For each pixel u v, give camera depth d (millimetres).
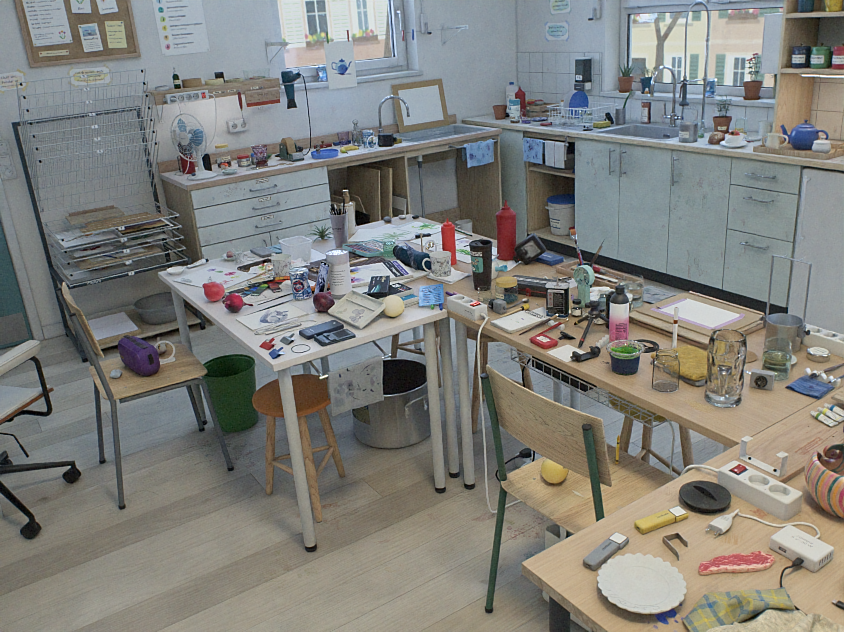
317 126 5349
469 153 5349
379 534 2714
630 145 4687
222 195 4525
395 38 5623
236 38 4876
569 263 2953
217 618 2380
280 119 5186
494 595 2390
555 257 3036
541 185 5689
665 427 3243
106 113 4524
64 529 2869
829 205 3738
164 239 4921
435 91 5767
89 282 4269
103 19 4417
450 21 5703
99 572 2624
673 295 2602
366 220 5202
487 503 2721
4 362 2635
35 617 2436
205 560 2646
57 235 4431
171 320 4654
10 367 2665
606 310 2367
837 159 3707
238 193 4576
